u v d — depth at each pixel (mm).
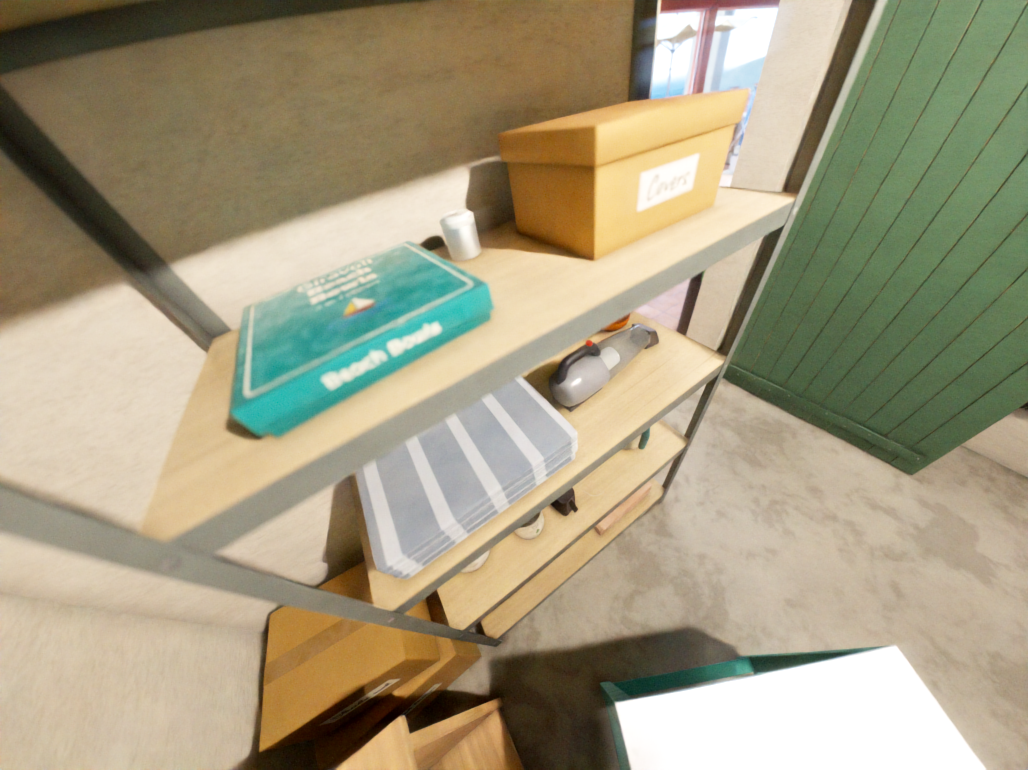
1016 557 1056
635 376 781
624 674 1041
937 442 1188
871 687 478
